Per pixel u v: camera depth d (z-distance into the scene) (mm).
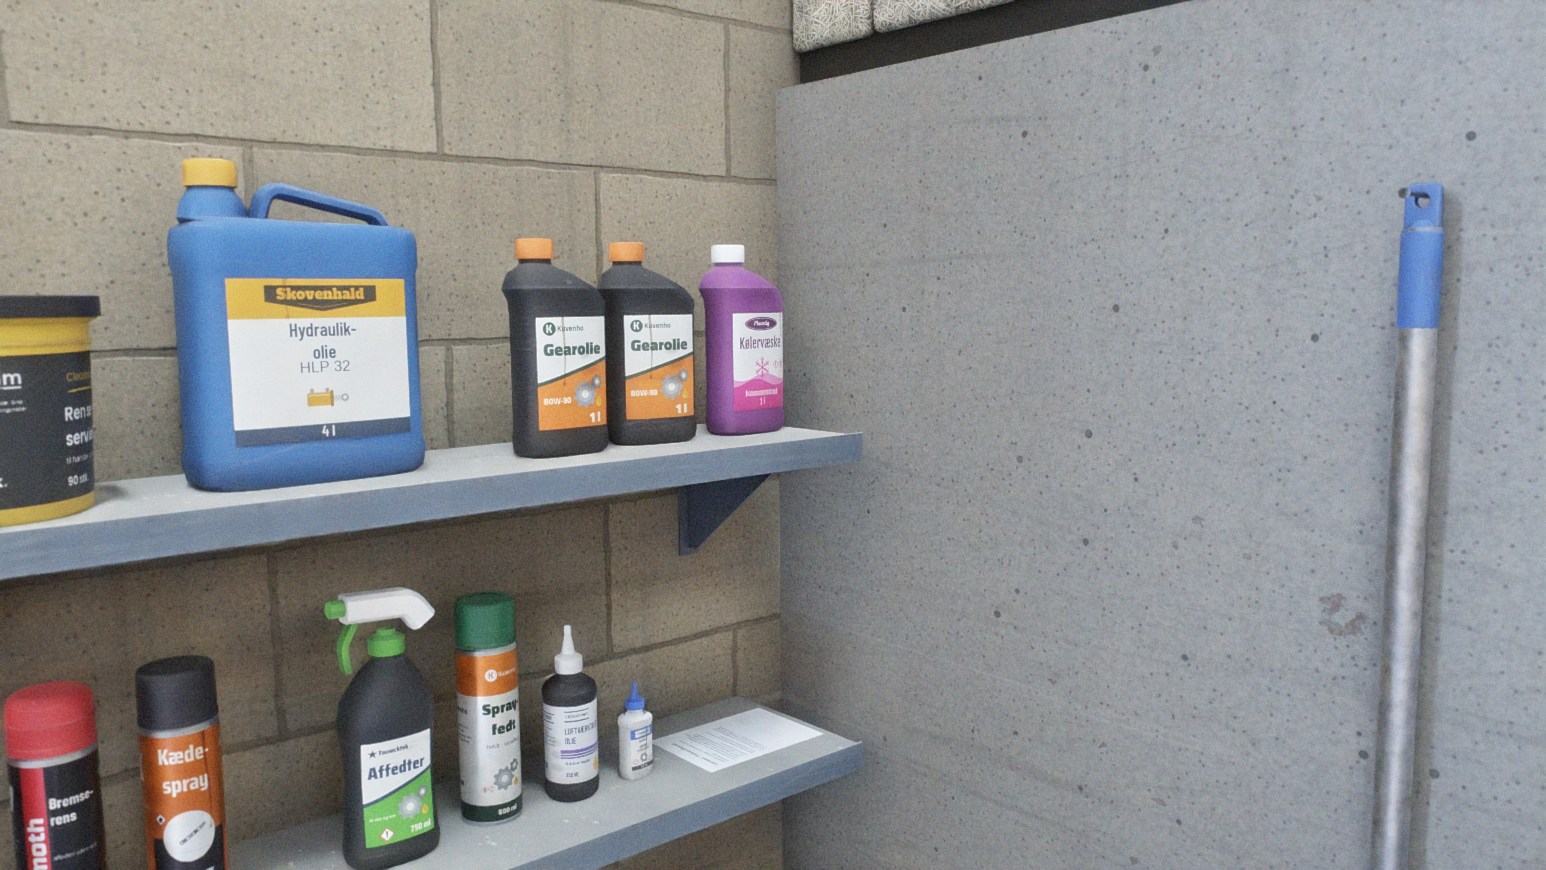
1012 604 1330
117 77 1057
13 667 1041
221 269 981
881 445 1467
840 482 1529
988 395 1332
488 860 1137
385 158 1224
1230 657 1133
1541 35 896
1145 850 1224
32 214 1023
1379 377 1007
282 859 1143
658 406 1303
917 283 1399
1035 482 1292
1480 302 943
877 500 1481
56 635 1061
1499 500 945
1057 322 1253
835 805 1590
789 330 1581
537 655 1393
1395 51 976
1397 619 970
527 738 1393
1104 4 1228
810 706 1612
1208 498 1137
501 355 1330
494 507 1070
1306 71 1033
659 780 1322
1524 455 928
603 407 1243
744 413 1383
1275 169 1061
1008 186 1287
